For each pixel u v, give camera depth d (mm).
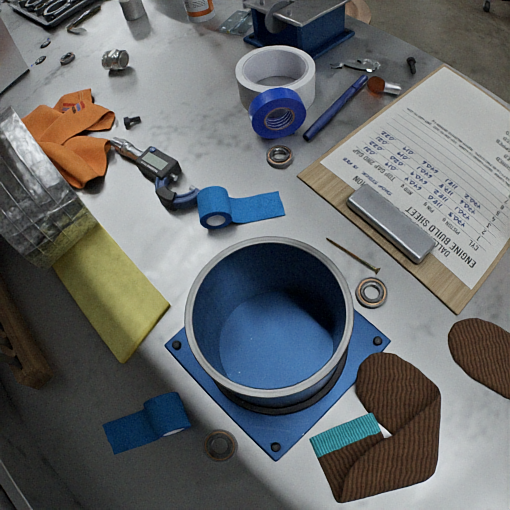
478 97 469
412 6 2066
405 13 2026
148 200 454
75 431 348
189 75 544
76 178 460
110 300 397
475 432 306
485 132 442
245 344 361
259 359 353
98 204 461
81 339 390
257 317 370
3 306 373
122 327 384
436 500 284
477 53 1824
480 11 2042
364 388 333
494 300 357
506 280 364
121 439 342
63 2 736
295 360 349
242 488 314
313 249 283
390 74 505
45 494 273
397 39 541
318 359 347
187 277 407
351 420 326
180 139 489
